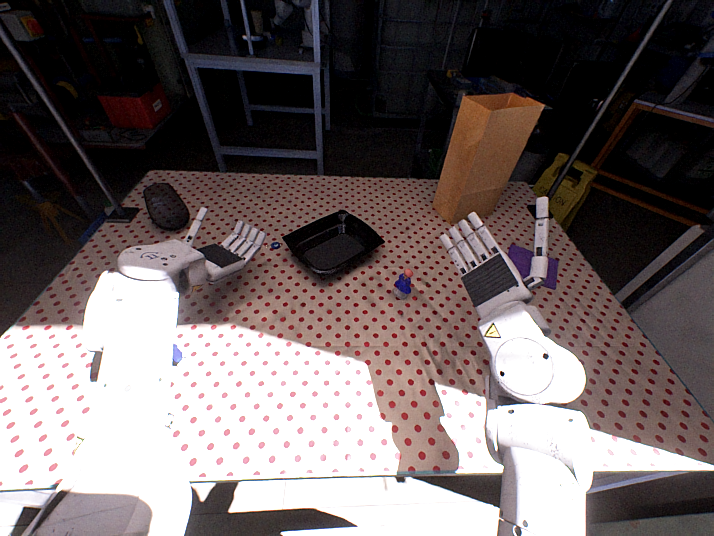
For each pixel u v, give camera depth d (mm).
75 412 501
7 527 998
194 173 1015
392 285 724
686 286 1005
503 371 374
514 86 1915
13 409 500
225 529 1016
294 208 913
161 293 429
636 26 3362
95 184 2316
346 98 3923
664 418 546
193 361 570
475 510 1085
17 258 1773
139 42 1843
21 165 1606
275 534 739
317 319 647
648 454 505
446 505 1090
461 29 2732
